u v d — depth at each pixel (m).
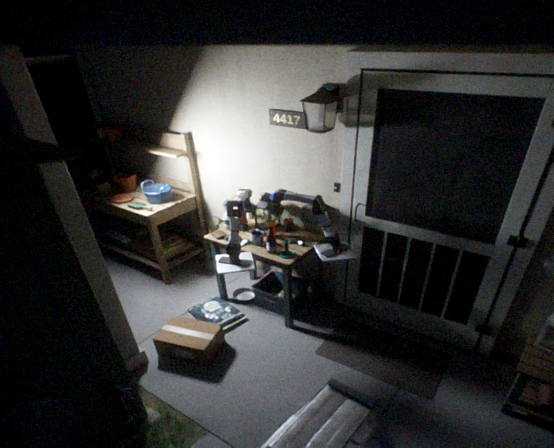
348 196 2.547
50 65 6.053
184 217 3.745
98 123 3.438
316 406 1.581
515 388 2.116
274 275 3.260
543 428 2.171
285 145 2.639
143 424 2.274
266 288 3.238
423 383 2.454
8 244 1.373
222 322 2.940
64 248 1.538
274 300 2.993
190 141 3.137
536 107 1.837
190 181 3.276
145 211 3.057
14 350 1.523
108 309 2.300
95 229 4.465
